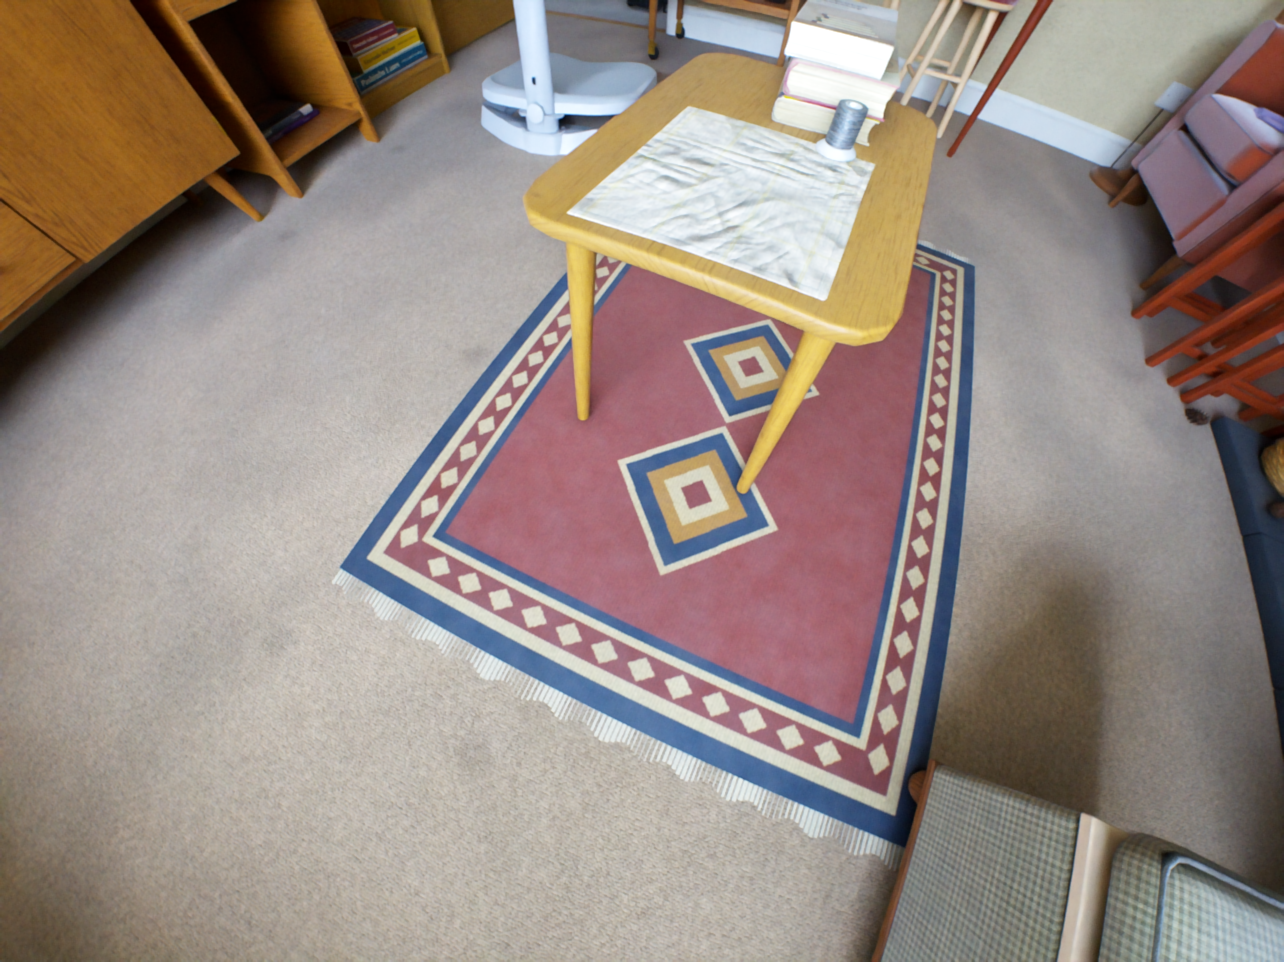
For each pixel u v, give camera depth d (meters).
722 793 0.535
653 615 0.631
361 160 1.144
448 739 0.548
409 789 0.518
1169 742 0.570
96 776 0.486
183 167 0.774
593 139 0.433
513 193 1.077
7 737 0.491
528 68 0.986
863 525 0.708
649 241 0.356
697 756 0.552
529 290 0.913
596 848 0.503
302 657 0.578
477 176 1.111
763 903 0.483
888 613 0.646
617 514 0.696
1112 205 1.301
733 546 0.682
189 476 0.689
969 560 0.693
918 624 0.640
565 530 0.680
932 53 1.185
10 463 0.679
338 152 1.165
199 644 0.573
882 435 0.789
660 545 0.677
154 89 0.670
